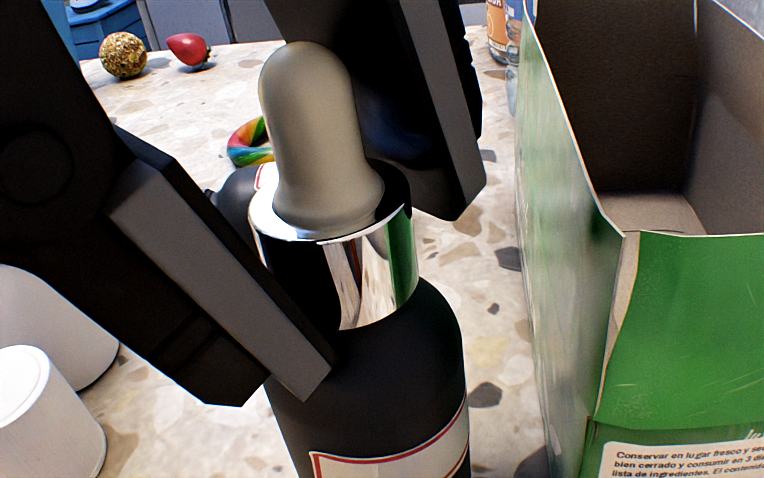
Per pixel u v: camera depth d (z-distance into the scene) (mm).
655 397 78
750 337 72
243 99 336
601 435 84
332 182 66
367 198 69
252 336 57
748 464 82
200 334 57
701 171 185
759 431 78
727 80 154
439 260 190
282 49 62
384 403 76
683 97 184
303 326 61
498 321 163
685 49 173
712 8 152
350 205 68
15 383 121
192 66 404
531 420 135
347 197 68
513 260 185
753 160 146
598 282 77
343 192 67
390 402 76
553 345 106
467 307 170
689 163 195
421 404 78
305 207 68
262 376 65
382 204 70
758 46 126
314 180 66
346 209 68
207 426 145
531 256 135
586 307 82
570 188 93
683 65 177
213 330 58
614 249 72
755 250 68
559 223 103
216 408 150
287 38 72
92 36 2679
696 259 70
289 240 66
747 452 81
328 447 79
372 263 68
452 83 66
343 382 76
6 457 115
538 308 125
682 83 181
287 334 60
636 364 77
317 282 68
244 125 275
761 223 144
